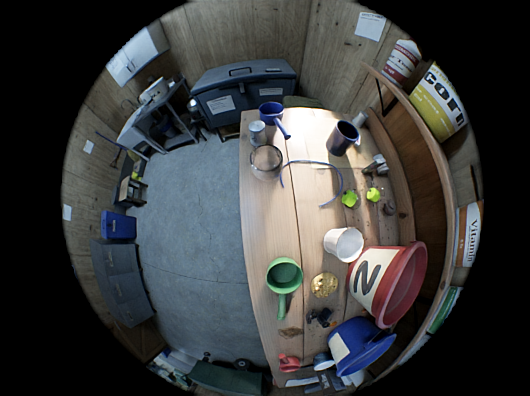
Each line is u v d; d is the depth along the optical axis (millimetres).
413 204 249
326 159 375
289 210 340
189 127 1295
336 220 333
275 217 336
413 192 247
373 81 254
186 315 877
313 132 401
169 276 1023
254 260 308
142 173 1335
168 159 1407
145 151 1487
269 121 383
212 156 1388
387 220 328
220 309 961
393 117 258
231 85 664
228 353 695
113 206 875
